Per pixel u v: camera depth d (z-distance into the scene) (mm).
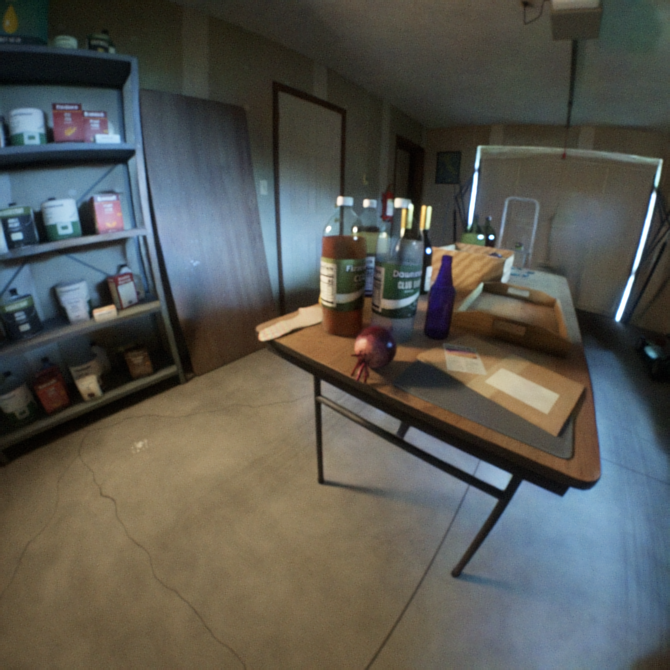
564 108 2289
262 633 577
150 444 1177
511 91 2221
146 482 986
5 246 797
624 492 915
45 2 551
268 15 1366
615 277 2947
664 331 2653
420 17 1365
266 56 1696
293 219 2456
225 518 897
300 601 668
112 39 970
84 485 909
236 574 722
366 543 846
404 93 2663
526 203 3418
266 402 1538
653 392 1573
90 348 1436
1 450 944
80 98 991
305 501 992
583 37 991
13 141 727
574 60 1401
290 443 1267
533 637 530
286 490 1033
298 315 778
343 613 642
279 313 2660
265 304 2094
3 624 380
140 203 1451
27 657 341
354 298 626
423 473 1121
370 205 671
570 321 810
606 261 2970
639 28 881
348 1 1255
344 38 1677
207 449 1193
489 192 3692
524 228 3547
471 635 566
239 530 862
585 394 446
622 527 776
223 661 497
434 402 434
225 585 686
